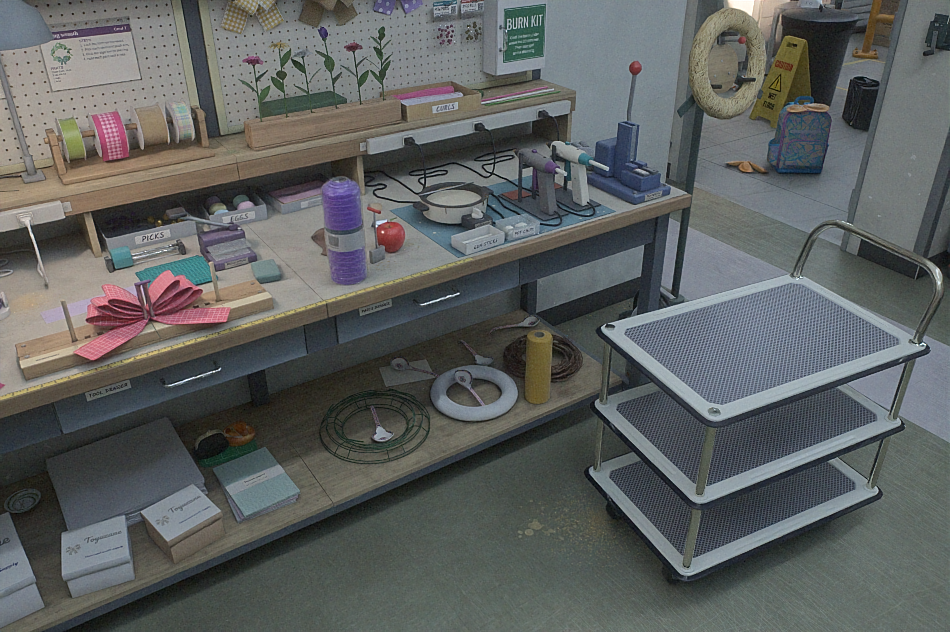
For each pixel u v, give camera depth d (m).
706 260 4.049
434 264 2.029
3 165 2.028
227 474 2.385
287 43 2.131
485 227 2.158
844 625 2.148
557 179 2.542
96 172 2.010
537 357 2.619
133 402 1.755
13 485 2.383
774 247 4.176
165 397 1.793
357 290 1.913
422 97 2.507
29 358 1.609
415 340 3.096
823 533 2.437
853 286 3.802
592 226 2.242
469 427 2.611
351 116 2.300
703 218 4.506
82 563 2.005
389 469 2.436
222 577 2.304
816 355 2.096
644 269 2.583
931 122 3.584
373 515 2.516
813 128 4.967
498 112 2.565
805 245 2.425
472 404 2.718
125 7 2.031
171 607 2.213
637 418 2.286
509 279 2.229
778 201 4.716
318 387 2.809
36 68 1.979
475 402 2.728
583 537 2.430
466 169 2.626
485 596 2.241
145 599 2.237
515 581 2.286
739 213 4.565
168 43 2.123
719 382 1.993
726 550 2.187
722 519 2.294
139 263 2.044
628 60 3.096
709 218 4.506
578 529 2.459
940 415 2.938
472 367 2.833
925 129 3.616
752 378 2.007
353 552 2.384
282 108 2.259
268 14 2.225
